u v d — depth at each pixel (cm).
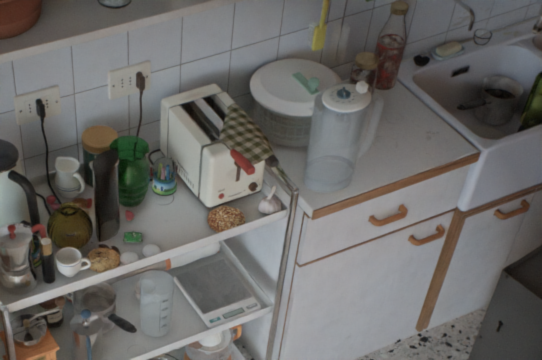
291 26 260.3
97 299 268.4
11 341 224.5
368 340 309.3
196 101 245.5
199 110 244.2
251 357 325.6
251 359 325.0
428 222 277.8
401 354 328.2
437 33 289.8
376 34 277.7
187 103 245.3
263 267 282.4
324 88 253.4
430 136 266.8
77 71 237.4
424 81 291.4
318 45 260.8
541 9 270.2
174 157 250.6
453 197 274.9
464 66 295.0
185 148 242.4
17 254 214.4
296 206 240.0
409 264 288.9
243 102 271.0
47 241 218.3
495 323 264.6
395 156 260.9
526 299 250.7
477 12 291.8
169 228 240.4
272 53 263.6
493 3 292.7
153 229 240.0
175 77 253.2
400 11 263.6
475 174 269.7
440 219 279.7
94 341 249.7
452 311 322.2
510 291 254.2
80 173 244.7
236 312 268.1
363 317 297.8
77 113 246.1
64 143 250.8
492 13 295.4
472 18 267.0
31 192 219.6
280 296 264.0
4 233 214.6
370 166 258.0
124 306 270.7
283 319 282.3
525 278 253.6
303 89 252.7
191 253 278.1
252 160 227.2
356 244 269.1
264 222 241.3
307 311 280.4
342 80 284.0
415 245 277.7
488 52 296.7
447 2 282.8
